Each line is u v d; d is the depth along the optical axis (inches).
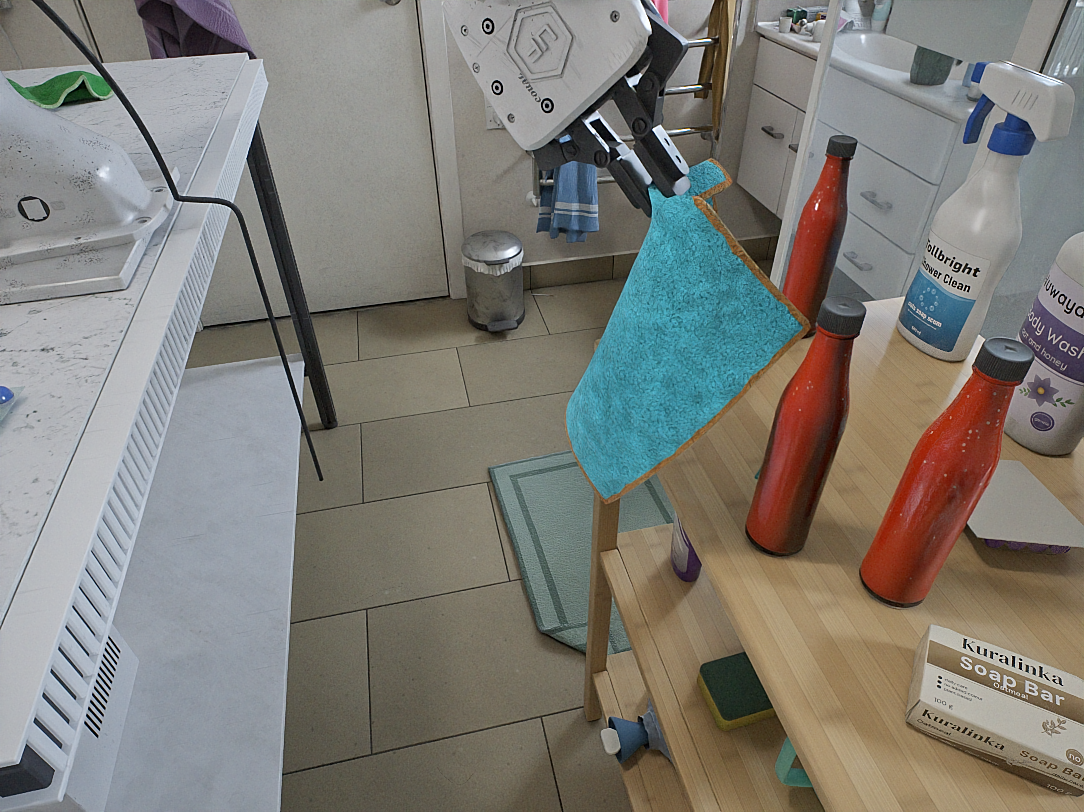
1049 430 22.44
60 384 19.27
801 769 25.95
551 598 55.74
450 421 73.58
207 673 41.49
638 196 16.03
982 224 24.15
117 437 17.64
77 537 15.06
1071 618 18.23
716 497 21.86
